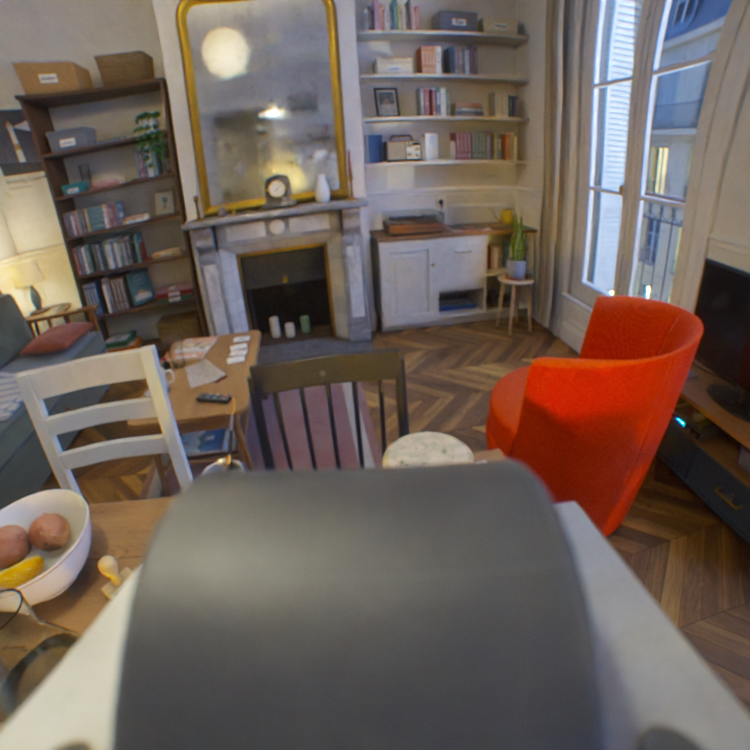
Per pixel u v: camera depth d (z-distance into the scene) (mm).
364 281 3159
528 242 3395
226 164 2720
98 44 2450
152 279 3280
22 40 2374
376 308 3667
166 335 3262
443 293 3804
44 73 2262
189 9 2210
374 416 2439
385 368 1098
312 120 2691
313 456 1162
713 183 1585
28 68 2237
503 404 1561
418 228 3124
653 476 1823
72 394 2319
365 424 2367
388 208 3418
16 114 2535
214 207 2829
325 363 1083
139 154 2623
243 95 2524
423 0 2683
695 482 1530
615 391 1110
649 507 1662
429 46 2687
